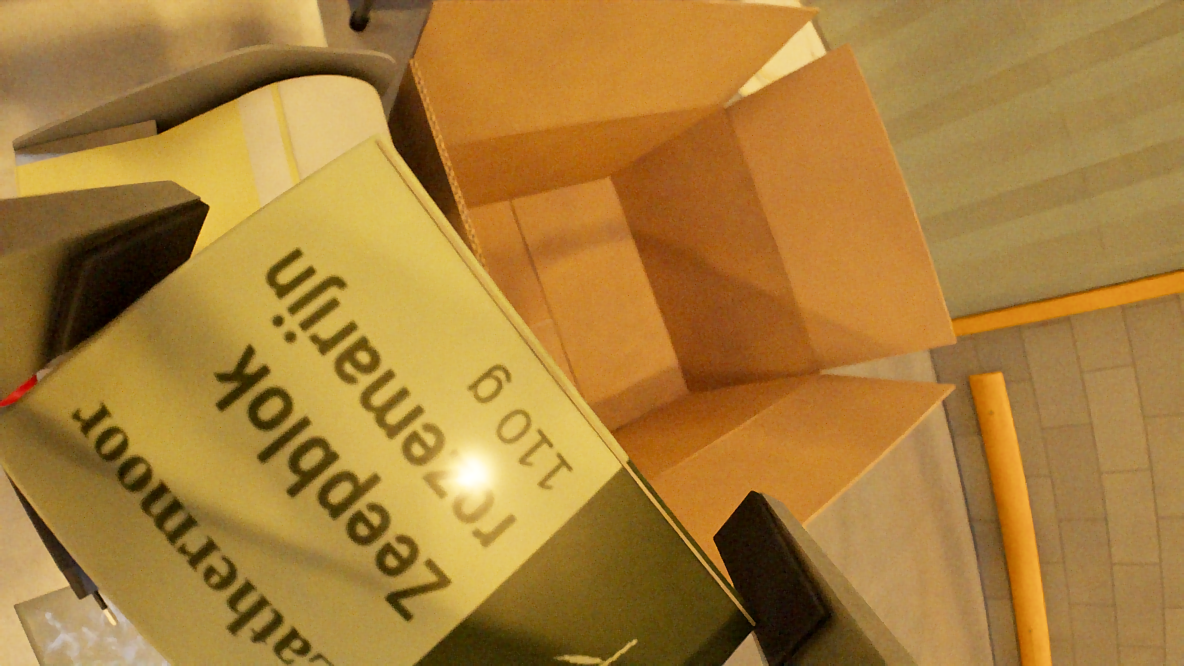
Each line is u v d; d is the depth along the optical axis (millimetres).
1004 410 2207
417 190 76
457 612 73
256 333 66
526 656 76
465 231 404
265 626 63
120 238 61
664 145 968
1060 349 2025
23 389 189
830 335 845
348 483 69
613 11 528
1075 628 2142
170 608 58
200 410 63
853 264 794
